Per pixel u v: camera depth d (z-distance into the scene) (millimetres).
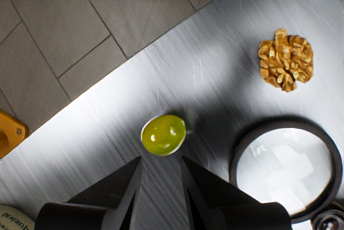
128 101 197
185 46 179
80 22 1167
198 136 191
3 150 1398
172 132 173
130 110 198
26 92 1316
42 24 1212
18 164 236
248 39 169
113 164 212
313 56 159
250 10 164
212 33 173
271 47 157
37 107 1319
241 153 177
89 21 1156
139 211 216
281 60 155
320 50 160
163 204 210
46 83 1276
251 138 173
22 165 235
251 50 170
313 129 162
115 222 98
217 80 179
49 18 1197
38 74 1276
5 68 1317
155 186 208
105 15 1135
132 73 192
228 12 168
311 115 170
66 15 1174
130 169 135
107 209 88
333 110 166
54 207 86
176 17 1071
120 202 106
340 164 162
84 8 1148
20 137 1348
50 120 217
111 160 211
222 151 189
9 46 1282
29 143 227
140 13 1100
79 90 1242
